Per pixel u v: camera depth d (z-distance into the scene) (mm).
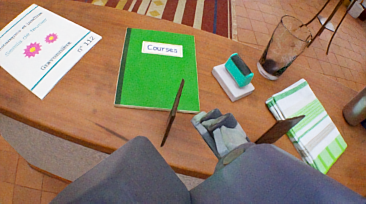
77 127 430
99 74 501
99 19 589
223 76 540
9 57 468
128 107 474
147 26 606
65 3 603
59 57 497
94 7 612
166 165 59
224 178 58
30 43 501
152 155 53
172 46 574
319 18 2264
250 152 61
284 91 546
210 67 574
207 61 582
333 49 2573
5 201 1062
